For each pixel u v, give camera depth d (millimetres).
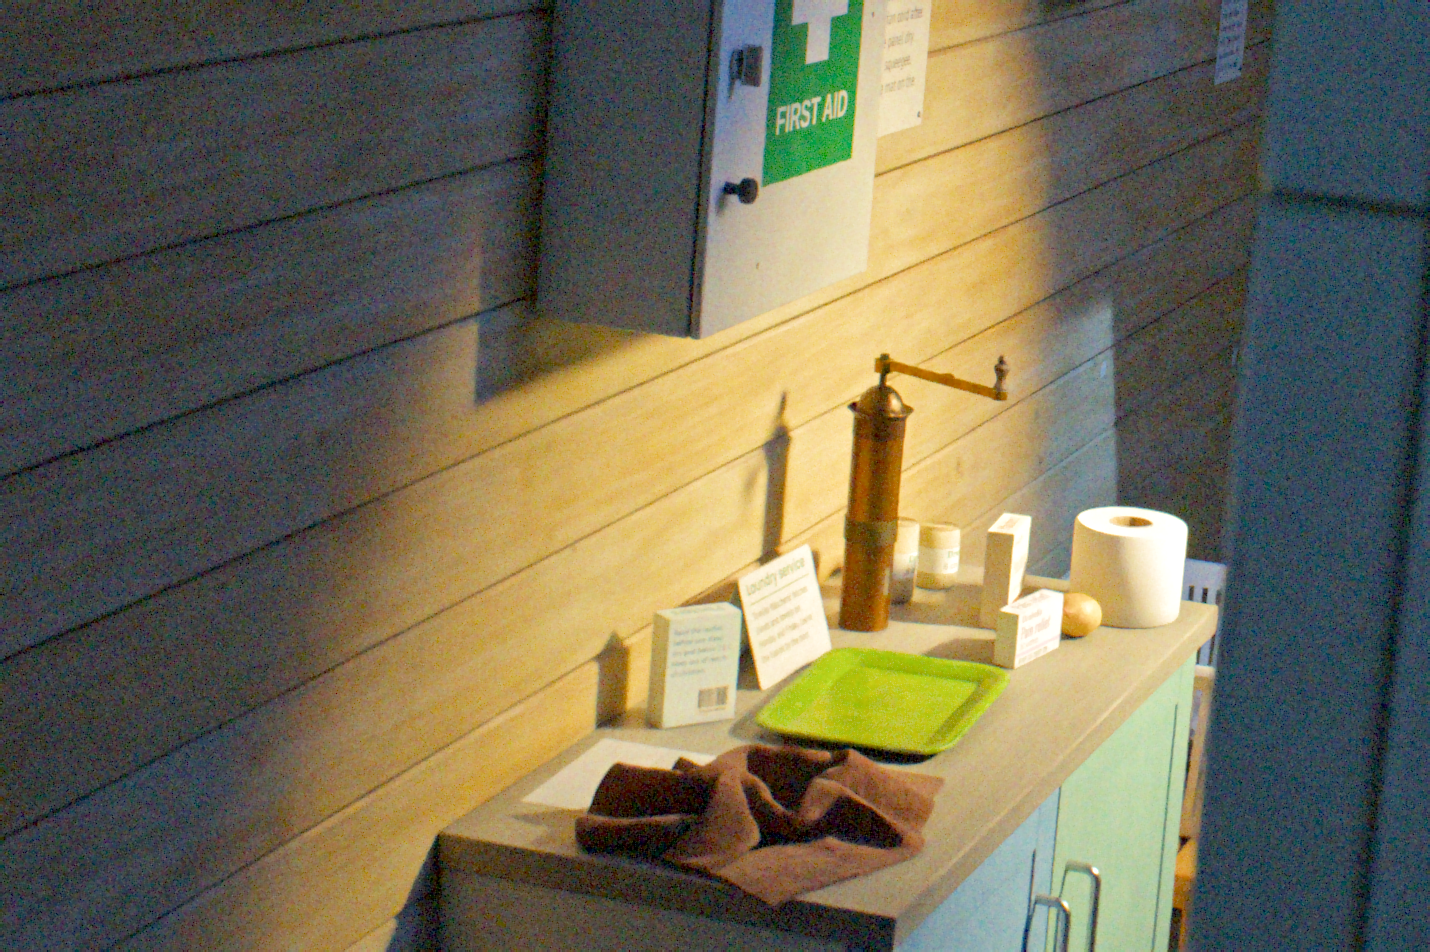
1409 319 311
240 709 2240
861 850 2590
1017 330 3858
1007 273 3790
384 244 2350
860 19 2815
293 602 2291
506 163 2527
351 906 2435
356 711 2402
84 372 2006
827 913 2488
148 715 2128
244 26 2130
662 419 2876
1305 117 310
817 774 2650
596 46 2555
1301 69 310
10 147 1902
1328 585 316
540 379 2627
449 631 2531
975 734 2908
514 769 2678
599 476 2763
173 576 2135
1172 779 3355
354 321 2322
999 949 2830
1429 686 314
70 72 1950
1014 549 3211
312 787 2354
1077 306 4089
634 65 2550
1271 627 318
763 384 3097
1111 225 4189
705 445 2979
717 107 2542
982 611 3220
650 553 2890
